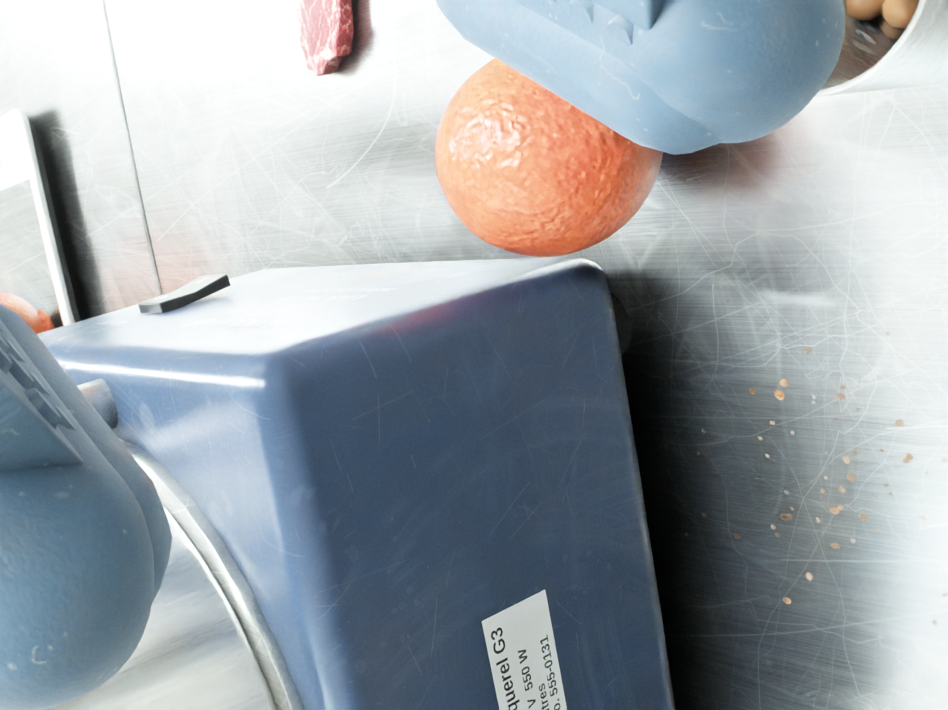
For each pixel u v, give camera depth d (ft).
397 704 1.537
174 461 1.613
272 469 1.433
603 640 1.758
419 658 1.555
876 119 1.422
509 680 1.649
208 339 1.605
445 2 0.355
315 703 1.514
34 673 0.242
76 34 2.893
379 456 1.499
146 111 2.719
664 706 1.850
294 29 2.218
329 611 1.473
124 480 0.271
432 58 1.966
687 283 1.715
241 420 1.441
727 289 1.666
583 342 1.696
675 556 1.883
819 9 0.295
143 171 2.805
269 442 1.425
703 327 1.717
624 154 1.498
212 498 1.558
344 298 1.737
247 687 1.531
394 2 1.995
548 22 0.325
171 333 1.728
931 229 1.411
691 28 0.293
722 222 1.640
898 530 1.566
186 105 2.579
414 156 2.069
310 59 2.149
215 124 2.511
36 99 3.172
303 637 1.489
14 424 0.239
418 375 1.528
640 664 1.809
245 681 1.531
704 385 1.745
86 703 1.416
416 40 1.982
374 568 1.504
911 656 1.602
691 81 0.299
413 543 1.538
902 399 1.509
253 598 1.548
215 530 1.579
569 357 1.682
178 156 2.662
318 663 1.489
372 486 1.495
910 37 0.975
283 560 1.468
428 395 1.539
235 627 1.547
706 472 1.789
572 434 1.694
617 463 1.752
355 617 1.490
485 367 1.592
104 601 0.247
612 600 1.764
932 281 1.430
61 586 0.241
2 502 0.240
